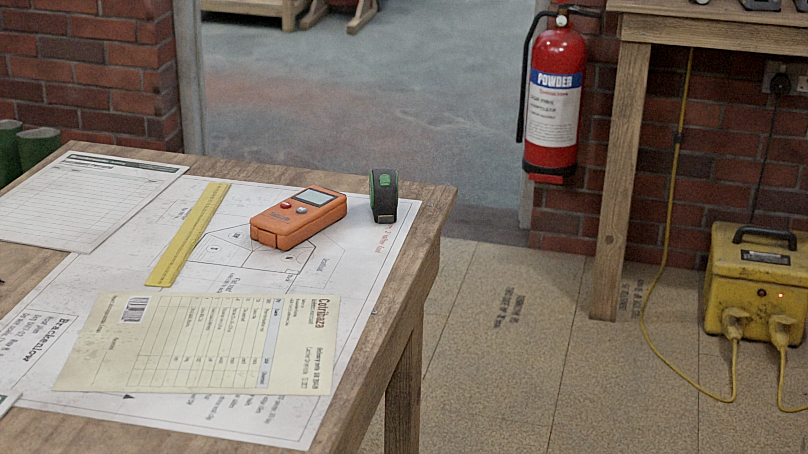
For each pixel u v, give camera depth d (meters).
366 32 5.091
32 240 1.441
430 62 4.709
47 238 1.447
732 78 2.811
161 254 1.419
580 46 2.736
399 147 3.841
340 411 1.124
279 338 1.242
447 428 2.395
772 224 2.953
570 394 2.520
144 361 1.195
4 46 3.303
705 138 2.896
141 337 1.238
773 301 2.665
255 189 1.606
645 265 3.091
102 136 3.361
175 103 3.351
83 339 1.232
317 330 1.259
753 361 2.661
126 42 3.200
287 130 3.964
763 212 2.951
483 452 2.323
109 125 3.340
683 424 2.426
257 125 4.002
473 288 2.953
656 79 2.857
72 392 1.142
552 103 2.777
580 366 2.625
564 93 2.763
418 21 5.278
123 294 1.323
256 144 3.839
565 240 3.132
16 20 3.254
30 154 2.896
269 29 5.102
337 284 1.358
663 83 2.857
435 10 5.459
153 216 1.519
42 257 1.407
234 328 1.259
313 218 1.460
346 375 1.183
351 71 4.583
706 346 2.716
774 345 2.727
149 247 1.436
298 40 4.957
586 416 2.445
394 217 1.510
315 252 1.433
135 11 3.144
